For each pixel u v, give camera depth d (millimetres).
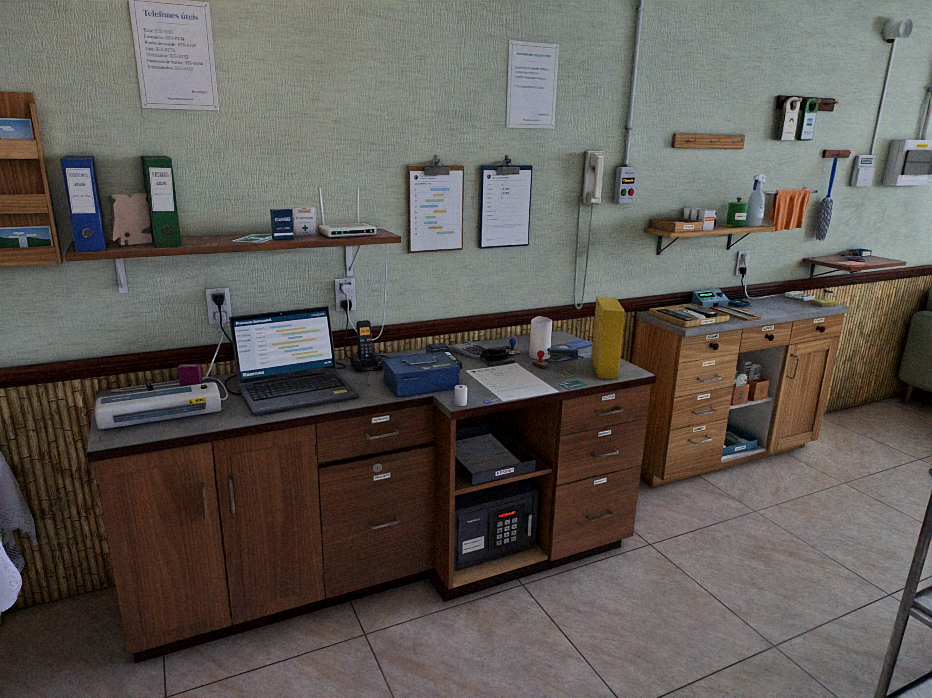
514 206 2571
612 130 2684
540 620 2206
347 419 2005
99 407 1809
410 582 2371
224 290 2191
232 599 2013
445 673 1982
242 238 2063
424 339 2581
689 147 2864
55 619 2166
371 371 2307
